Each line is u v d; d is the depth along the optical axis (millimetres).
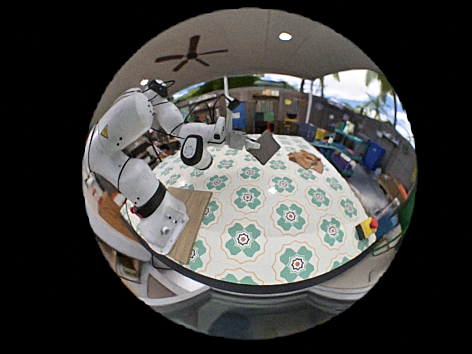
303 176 419
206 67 1257
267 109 2648
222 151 668
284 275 134
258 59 1160
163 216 172
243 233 236
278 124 1193
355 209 229
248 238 224
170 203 202
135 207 117
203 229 240
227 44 553
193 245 193
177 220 221
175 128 277
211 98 2505
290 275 131
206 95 2344
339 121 2397
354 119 2038
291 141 817
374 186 1002
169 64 544
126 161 91
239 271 151
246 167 492
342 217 224
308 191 344
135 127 76
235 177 432
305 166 471
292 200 318
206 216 277
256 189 370
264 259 176
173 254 149
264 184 390
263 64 1406
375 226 90
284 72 1670
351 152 1121
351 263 88
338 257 126
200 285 367
